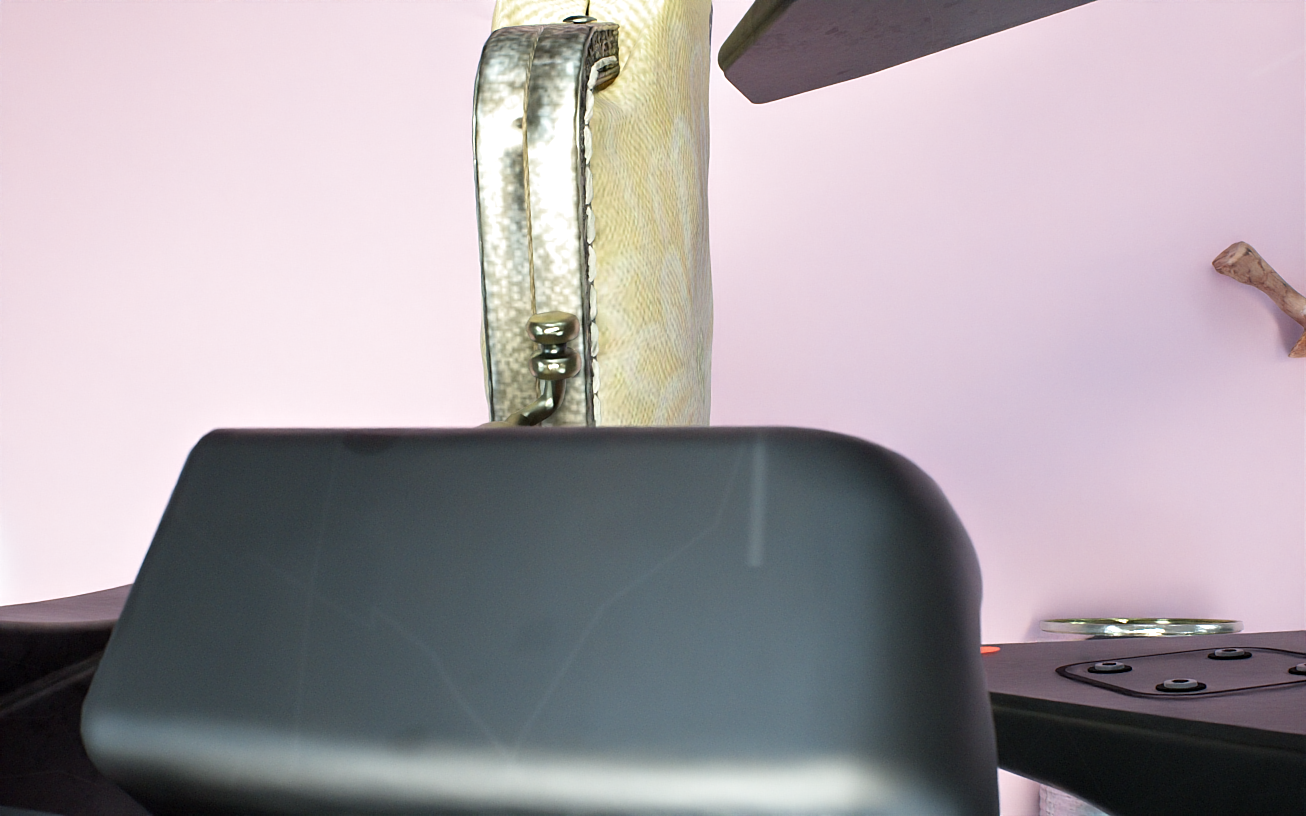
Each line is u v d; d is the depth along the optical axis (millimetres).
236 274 468
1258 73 461
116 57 489
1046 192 457
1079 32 468
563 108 102
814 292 454
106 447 458
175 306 467
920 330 450
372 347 460
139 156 480
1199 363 442
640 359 122
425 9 485
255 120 480
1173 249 450
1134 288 448
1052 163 459
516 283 107
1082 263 451
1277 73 461
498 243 106
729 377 450
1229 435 436
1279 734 61
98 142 482
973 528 435
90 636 71
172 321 466
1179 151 457
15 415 463
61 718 67
